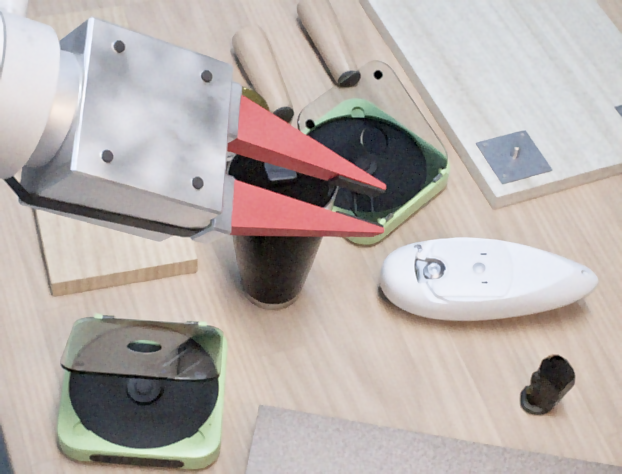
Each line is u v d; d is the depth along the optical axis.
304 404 1.202
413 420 1.200
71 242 1.266
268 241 1.163
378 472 1.123
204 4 1.507
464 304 1.233
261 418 1.146
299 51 1.473
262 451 1.127
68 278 1.241
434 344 1.252
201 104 0.699
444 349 1.249
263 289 1.229
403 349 1.246
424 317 1.270
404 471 1.126
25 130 0.640
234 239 1.202
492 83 1.441
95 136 0.659
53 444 1.156
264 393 1.205
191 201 0.682
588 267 1.321
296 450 1.130
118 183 0.661
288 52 1.471
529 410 1.210
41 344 1.217
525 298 1.233
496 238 1.335
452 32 1.484
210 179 0.692
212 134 0.699
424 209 1.350
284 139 0.753
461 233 1.335
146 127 0.677
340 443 1.137
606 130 1.412
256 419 1.146
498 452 1.143
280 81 1.406
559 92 1.441
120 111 0.670
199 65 0.704
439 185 1.348
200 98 0.700
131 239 1.274
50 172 0.667
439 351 1.247
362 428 1.148
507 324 1.272
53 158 0.668
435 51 1.464
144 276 1.265
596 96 1.442
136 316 1.245
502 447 1.147
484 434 1.197
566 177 1.367
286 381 1.215
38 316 1.236
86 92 0.661
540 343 1.261
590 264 1.324
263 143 0.744
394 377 1.226
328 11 1.467
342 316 1.263
